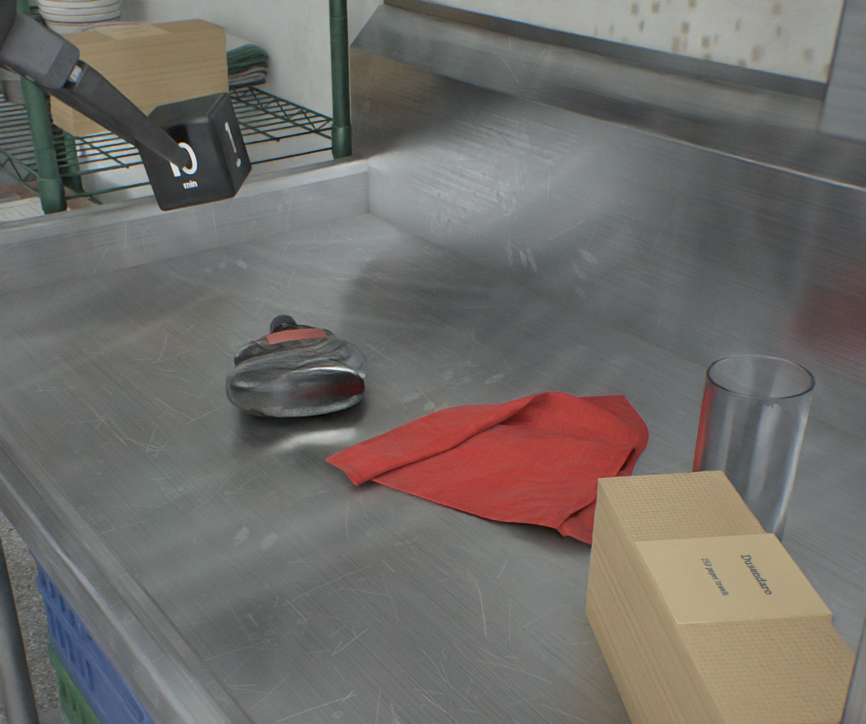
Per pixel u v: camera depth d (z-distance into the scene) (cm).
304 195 154.4
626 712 74.3
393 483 98.7
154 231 144.9
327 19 166.8
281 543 91.5
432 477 99.4
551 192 128.2
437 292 135.8
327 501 96.7
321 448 104.5
